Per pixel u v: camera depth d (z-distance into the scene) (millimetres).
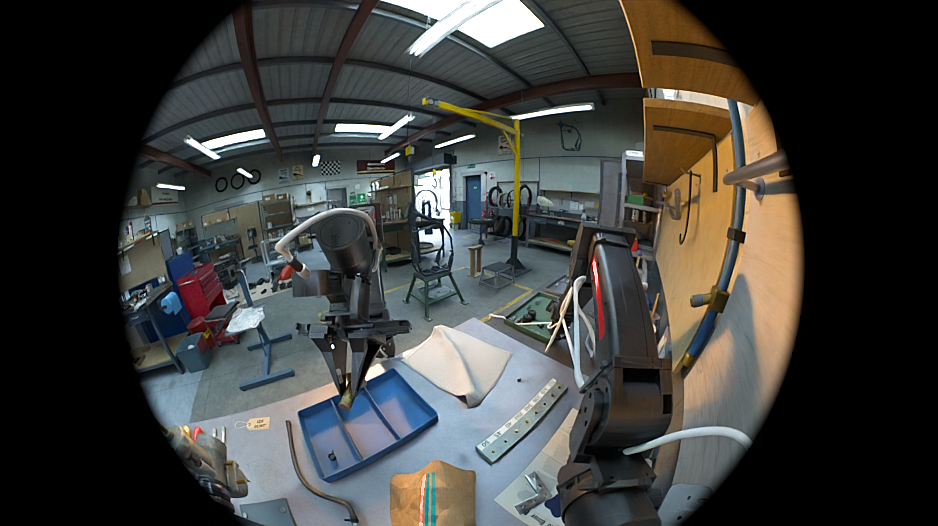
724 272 151
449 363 480
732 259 134
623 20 682
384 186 4420
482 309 2378
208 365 847
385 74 2640
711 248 224
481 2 707
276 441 191
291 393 1028
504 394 386
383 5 952
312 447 211
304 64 1593
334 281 183
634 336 127
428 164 7793
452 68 2683
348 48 1373
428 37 1152
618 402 91
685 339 262
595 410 102
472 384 399
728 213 150
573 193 4375
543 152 4631
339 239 202
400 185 3320
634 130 2758
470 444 275
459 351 515
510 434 280
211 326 1245
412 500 145
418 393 390
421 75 2828
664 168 556
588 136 3620
